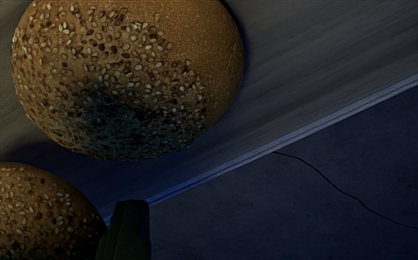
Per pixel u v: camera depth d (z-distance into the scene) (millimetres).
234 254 2107
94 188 283
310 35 217
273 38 218
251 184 1814
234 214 1927
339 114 250
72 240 212
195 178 281
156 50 182
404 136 1658
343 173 1777
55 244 209
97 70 182
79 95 187
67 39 181
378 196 1862
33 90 193
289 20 212
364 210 1917
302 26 214
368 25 213
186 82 189
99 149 206
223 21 192
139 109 193
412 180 1805
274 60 226
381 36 217
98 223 222
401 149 1699
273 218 1945
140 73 183
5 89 236
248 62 226
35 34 186
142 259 191
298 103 242
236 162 272
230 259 2132
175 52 184
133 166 271
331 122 253
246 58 225
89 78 184
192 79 190
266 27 214
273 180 1800
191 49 186
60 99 189
